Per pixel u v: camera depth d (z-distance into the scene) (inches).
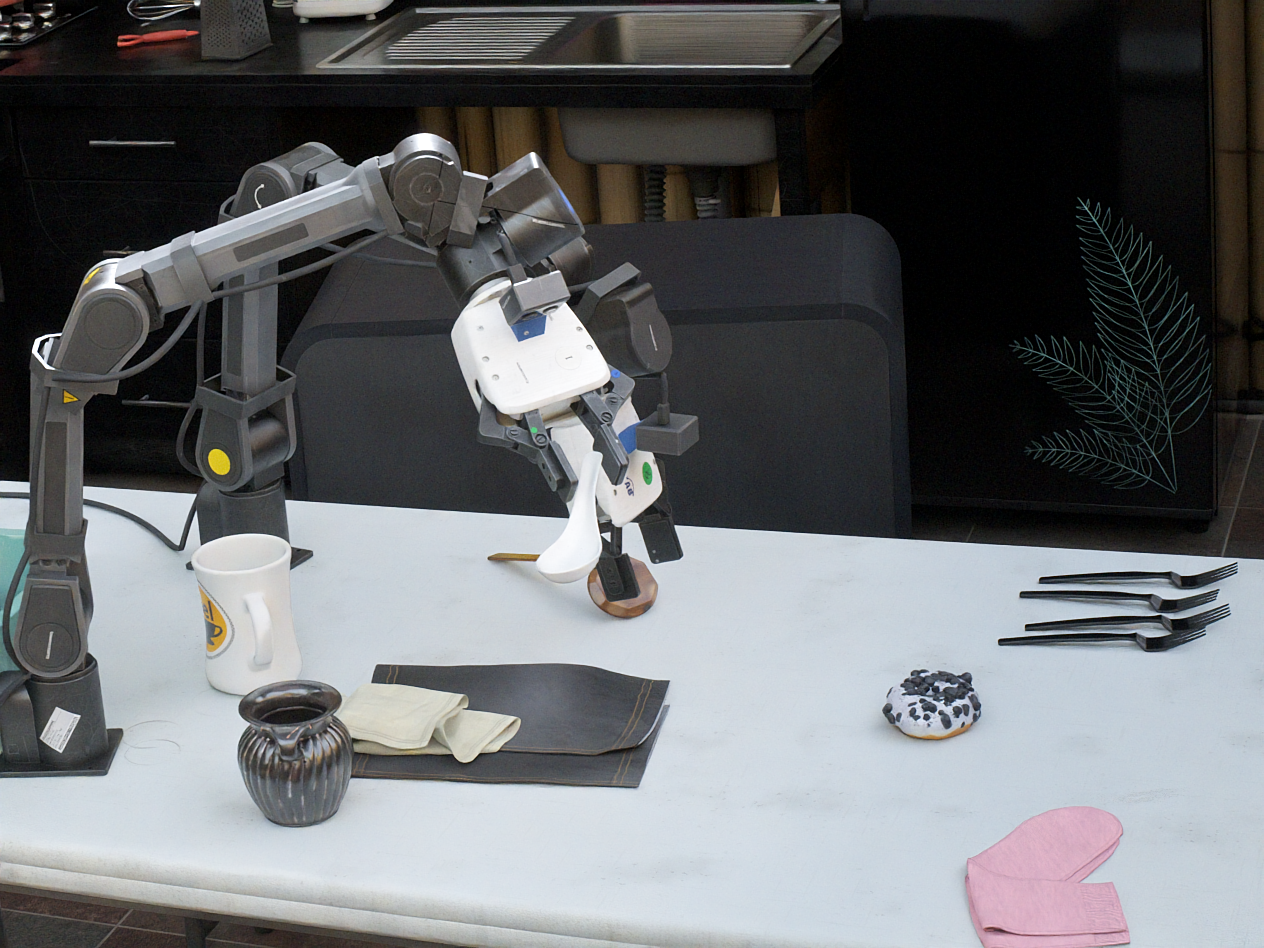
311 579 109.71
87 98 194.06
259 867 88.49
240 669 100.08
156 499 119.65
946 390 175.04
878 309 137.27
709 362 139.46
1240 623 95.99
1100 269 168.57
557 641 101.74
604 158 182.96
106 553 114.59
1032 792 86.79
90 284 92.46
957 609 100.10
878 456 138.90
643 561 107.60
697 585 104.90
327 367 143.98
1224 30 170.22
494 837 88.52
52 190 198.82
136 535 116.07
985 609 99.80
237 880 88.53
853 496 139.77
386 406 143.88
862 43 171.04
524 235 90.41
